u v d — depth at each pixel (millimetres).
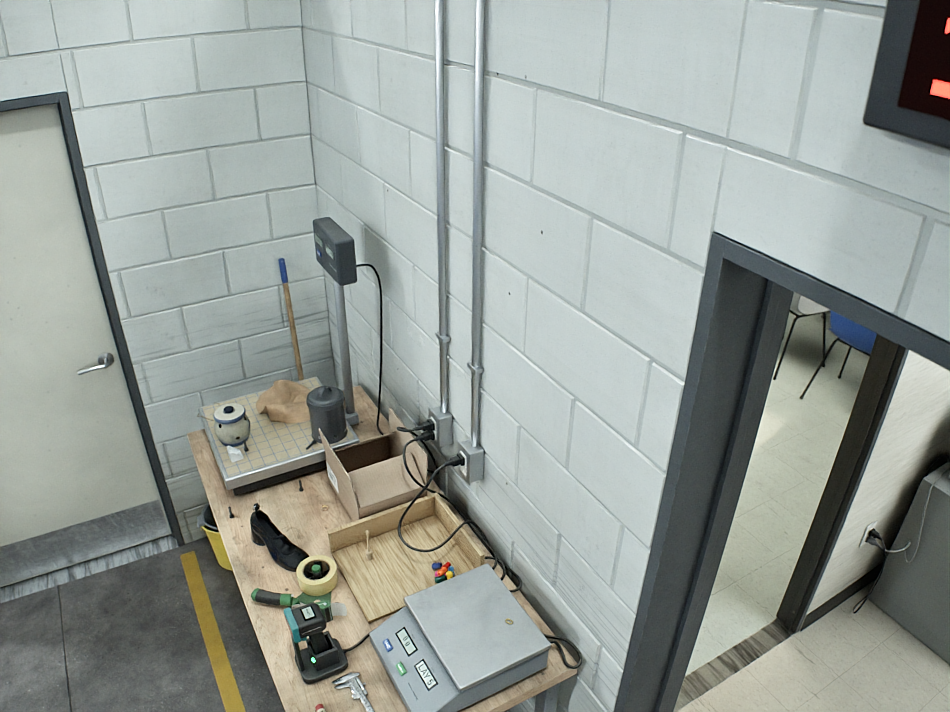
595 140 1226
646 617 1458
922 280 767
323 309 3081
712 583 1558
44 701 2495
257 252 2806
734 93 940
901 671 2670
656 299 1194
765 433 4103
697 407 1183
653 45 1043
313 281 2994
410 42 1758
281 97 2569
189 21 2285
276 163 2678
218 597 3002
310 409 2291
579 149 1273
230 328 2895
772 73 873
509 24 1359
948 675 2636
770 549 3293
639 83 1092
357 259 2560
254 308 2910
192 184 2551
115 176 2396
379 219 2263
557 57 1256
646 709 1714
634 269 1225
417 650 1691
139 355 2743
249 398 2565
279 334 3027
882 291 818
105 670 2643
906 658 2724
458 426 2106
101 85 2235
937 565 2655
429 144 1809
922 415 2481
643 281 1212
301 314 3037
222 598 2998
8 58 2052
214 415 2271
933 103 644
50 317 2579
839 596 2946
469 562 2031
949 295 742
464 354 1941
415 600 1780
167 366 2827
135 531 3199
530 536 1858
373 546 2078
